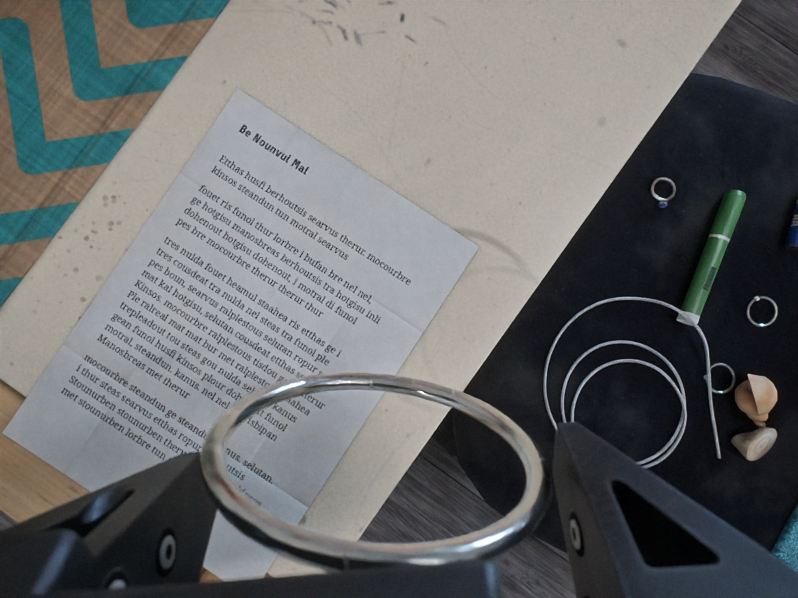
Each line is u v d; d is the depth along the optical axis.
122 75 0.245
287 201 0.244
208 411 0.241
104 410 0.241
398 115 0.247
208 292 0.243
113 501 0.104
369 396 0.241
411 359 0.243
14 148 0.244
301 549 0.091
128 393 0.241
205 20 0.246
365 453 0.241
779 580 0.087
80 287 0.243
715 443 0.495
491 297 0.244
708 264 0.487
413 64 0.247
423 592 0.065
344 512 0.241
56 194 0.243
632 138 0.247
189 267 0.243
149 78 0.245
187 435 0.241
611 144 0.246
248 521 0.095
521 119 0.247
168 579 0.103
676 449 0.496
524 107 0.247
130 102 0.245
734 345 0.502
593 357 0.498
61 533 0.076
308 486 0.240
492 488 0.505
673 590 0.087
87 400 0.241
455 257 0.244
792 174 0.504
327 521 0.240
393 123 0.246
